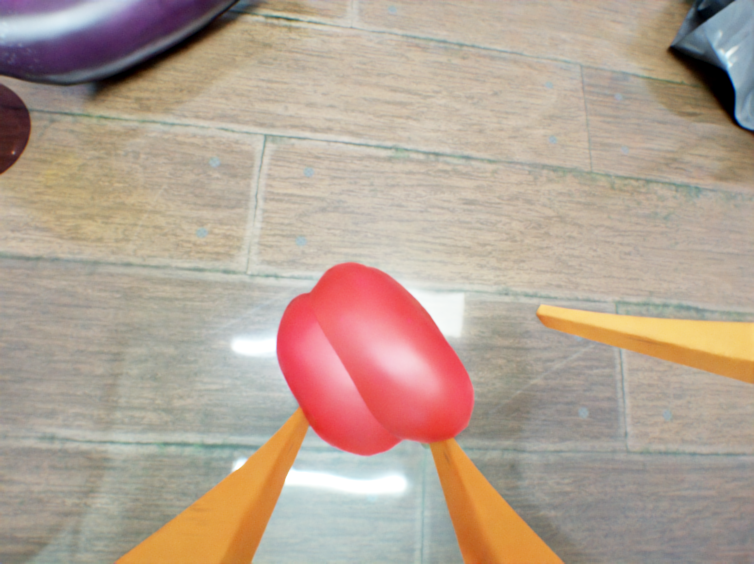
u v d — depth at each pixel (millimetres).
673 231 200
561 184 197
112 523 139
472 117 199
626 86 219
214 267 165
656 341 72
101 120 173
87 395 147
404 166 188
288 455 97
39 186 162
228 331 159
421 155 190
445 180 189
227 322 160
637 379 179
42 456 140
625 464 169
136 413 148
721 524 168
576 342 179
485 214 188
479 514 72
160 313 157
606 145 207
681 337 68
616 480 167
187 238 166
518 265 184
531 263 185
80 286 156
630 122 213
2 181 161
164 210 167
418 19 209
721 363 66
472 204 188
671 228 200
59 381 147
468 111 200
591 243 192
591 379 176
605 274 189
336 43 199
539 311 95
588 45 222
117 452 144
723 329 64
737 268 200
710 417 179
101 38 149
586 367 177
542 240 188
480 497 78
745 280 199
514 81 208
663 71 225
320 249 173
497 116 202
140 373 151
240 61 189
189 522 61
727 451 177
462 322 174
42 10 134
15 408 143
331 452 154
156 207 167
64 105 172
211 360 156
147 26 158
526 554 62
